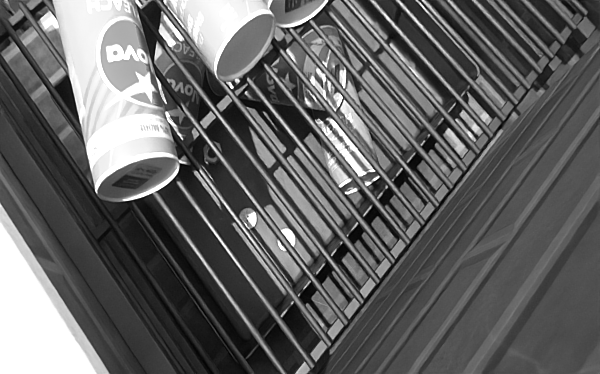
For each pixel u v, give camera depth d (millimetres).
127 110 341
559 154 286
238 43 385
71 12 361
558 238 189
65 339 221
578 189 210
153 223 573
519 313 170
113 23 361
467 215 427
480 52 631
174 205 613
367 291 390
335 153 413
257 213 617
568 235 182
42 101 655
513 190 329
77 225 338
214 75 425
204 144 636
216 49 371
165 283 603
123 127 337
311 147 644
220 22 366
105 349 275
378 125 658
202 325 593
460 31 638
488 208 363
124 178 352
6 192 299
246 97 603
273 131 646
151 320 382
